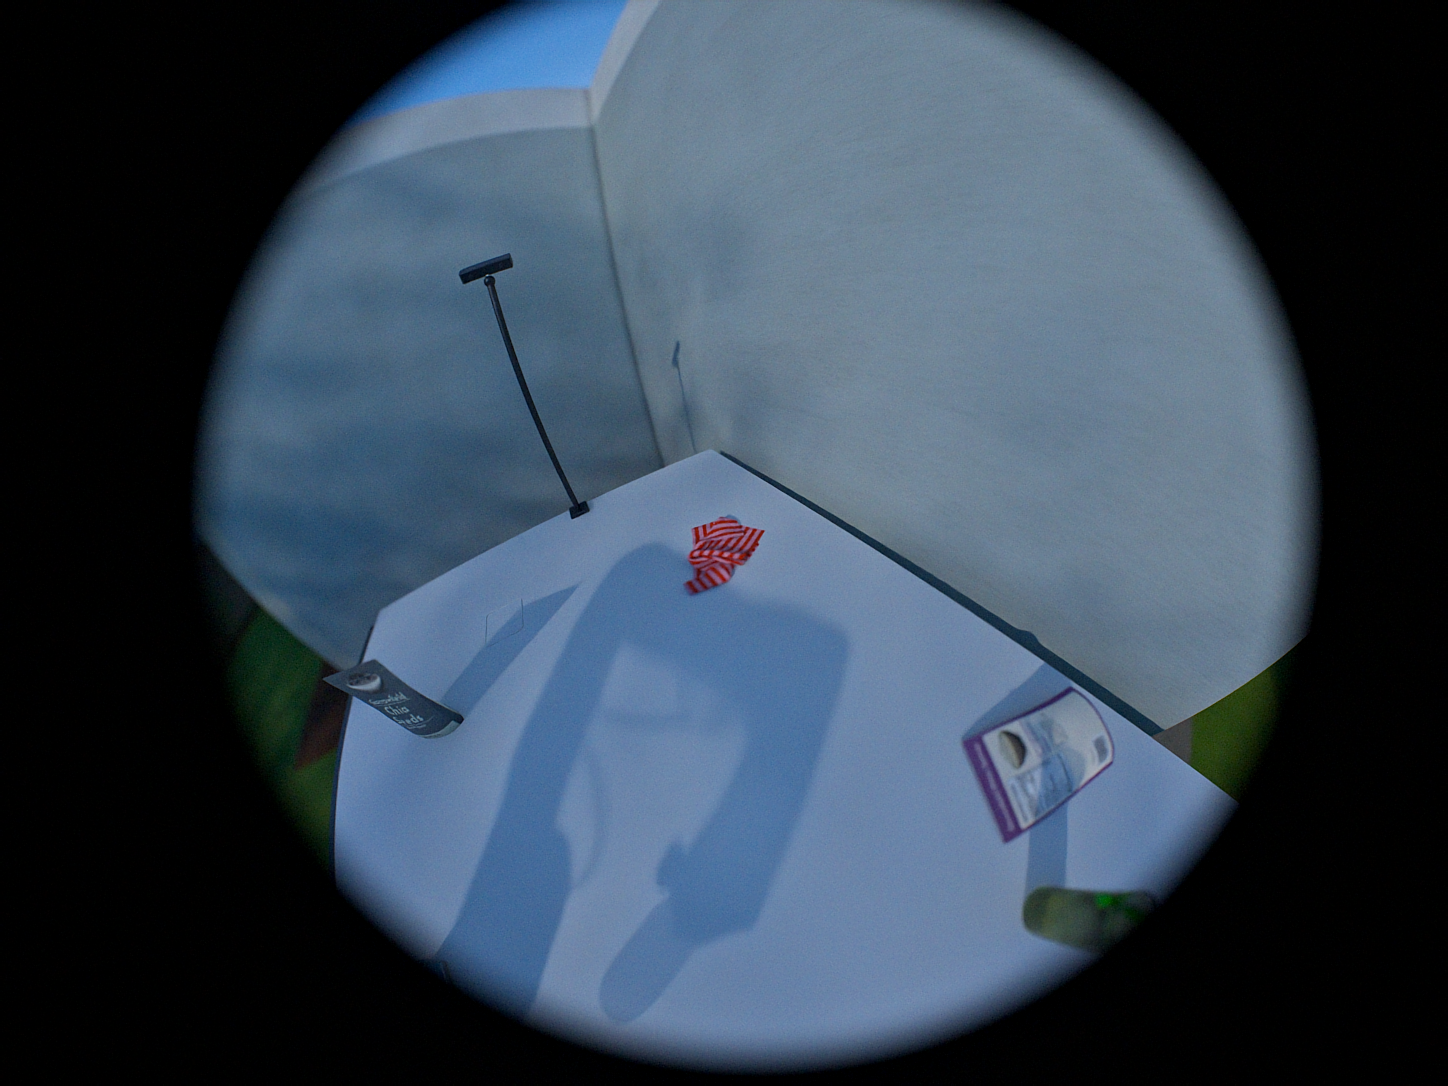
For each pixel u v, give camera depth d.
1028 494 0.369
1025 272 0.237
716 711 0.379
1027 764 0.228
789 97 0.273
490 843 0.191
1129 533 0.249
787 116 0.303
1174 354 0.137
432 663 0.411
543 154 0.668
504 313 0.971
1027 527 0.387
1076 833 0.144
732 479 0.886
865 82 0.192
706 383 1.010
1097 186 0.112
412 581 1.089
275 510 0.441
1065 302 0.218
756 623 0.497
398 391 0.784
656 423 1.669
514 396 1.176
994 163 0.179
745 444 0.991
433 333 0.797
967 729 0.304
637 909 0.165
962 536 0.502
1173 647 0.200
